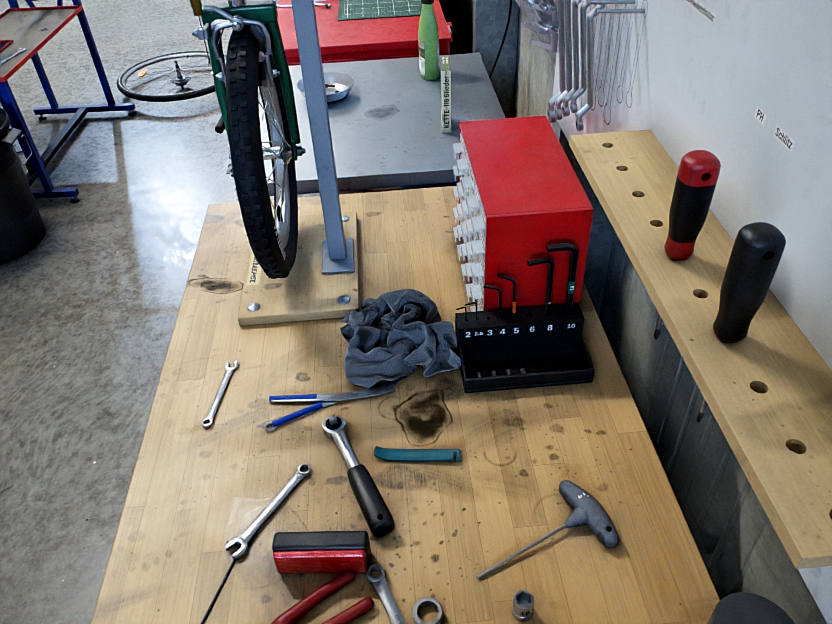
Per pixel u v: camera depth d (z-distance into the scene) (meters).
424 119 1.687
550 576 0.793
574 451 0.925
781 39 0.530
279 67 1.016
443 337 1.074
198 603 0.785
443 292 1.192
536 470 0.904
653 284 0.585
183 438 0.969
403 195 1.441
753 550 0.990
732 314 0.504
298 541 0.788
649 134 0.790
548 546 0.821
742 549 1.020
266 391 1.031
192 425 0.986
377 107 1.750
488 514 0.857
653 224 0.662
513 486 0.887
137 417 2.119
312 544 0.785
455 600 0.776
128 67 4.341
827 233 0.494
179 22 4.972
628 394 0.998
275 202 1.263
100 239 2.874
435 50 1.819
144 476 0.922
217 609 0.779
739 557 1.032
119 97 3.989
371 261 1.269
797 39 0.510
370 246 1.305
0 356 2.353
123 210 3.042
